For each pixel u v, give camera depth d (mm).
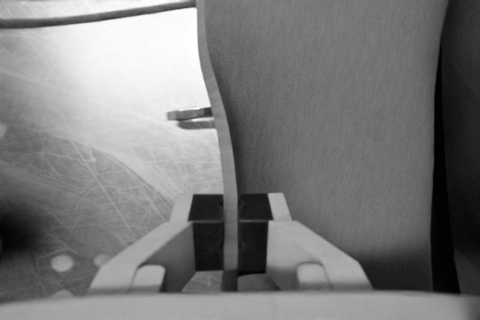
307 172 148
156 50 219
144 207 234
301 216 151
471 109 173
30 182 233
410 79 164
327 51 144
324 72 145
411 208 172
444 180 410
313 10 139
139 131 227
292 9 134
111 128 227
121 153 229
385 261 168
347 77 151
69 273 242
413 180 172
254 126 125
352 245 162
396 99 162
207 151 228
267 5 128
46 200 235
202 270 89
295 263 75
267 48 128
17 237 239
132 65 221
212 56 103
